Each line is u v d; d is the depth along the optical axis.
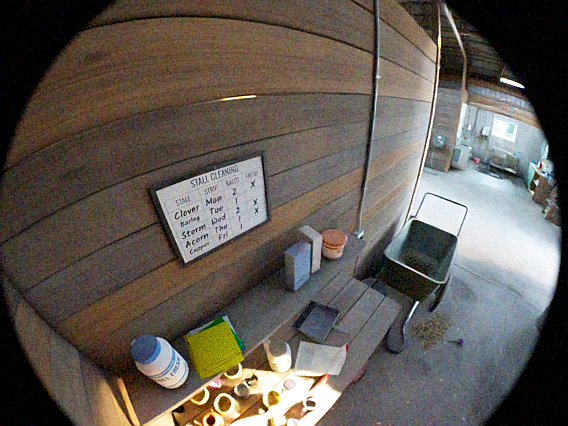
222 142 0.579
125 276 0.523
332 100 0.821
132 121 0.397
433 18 1.373
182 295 0.693
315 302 1.388
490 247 2.789
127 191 0.453
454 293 2.211
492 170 6.135
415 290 1.905
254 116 0.612
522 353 1.303
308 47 0.620
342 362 1.001
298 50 0.601
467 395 1.234
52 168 0.308
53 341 0.364
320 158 0.927
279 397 0.894
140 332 0.619
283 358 0.934
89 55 0.263
